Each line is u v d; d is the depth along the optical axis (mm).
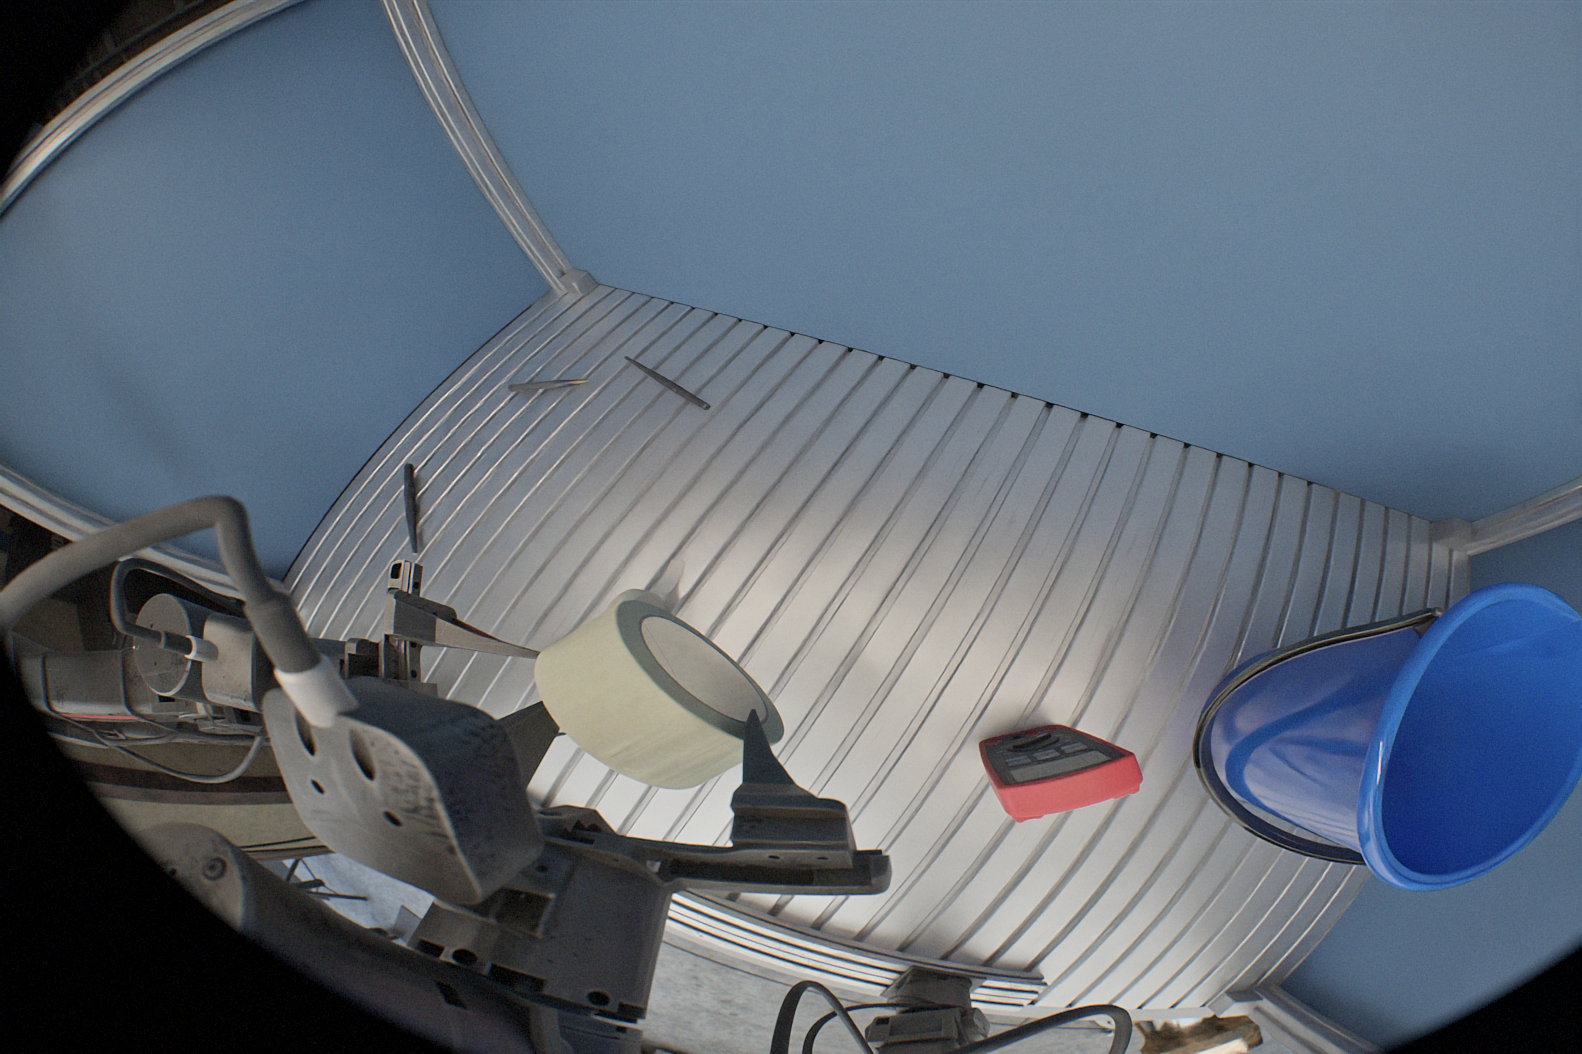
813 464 556
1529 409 293
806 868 88
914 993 150
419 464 541
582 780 327
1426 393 348
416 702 56
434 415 591
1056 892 271
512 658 405
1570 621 185
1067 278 421
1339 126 206
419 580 196
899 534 508
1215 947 187
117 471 157
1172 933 213
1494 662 239
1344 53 161
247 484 352
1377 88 170
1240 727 309
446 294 574
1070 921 247
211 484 297
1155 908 242
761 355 652
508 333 690
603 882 60
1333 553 481
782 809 96
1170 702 404
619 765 137
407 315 529
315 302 390
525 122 428
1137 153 287
